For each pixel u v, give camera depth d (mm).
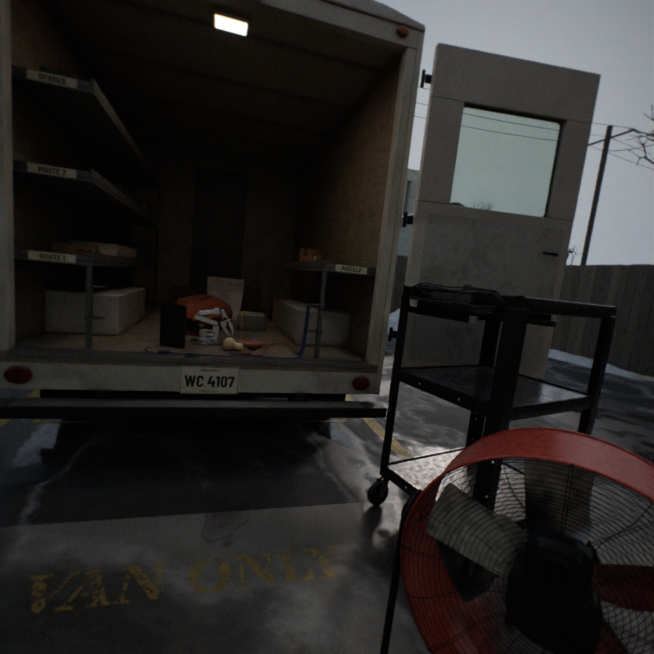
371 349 2215
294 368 2109
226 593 1241
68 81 1741
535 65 1996
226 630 1113
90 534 1443
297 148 4011
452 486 1006
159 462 2015
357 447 2443
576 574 707
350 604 1246
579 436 881
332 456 2283
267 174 4631
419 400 3609
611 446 849
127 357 1870
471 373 1838
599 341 1612
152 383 1925
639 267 6159
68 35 2310
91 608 1140
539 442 845
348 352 2556
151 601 1184
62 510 1562
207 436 2383
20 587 1187
